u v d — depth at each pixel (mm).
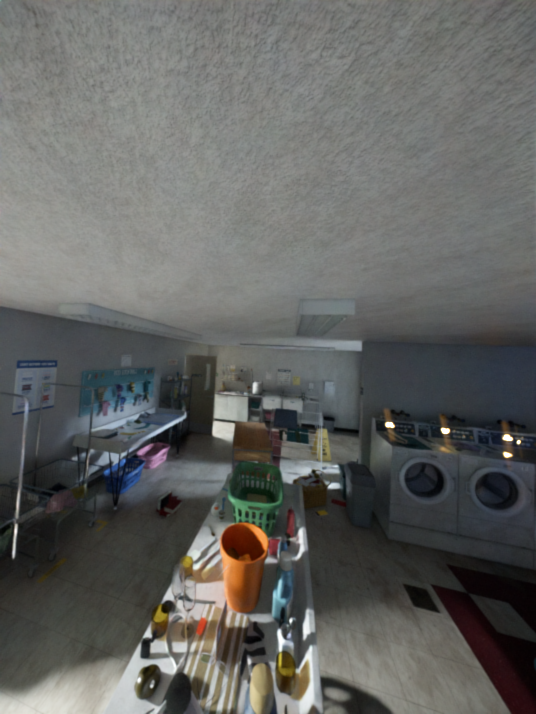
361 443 3606
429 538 2566
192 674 870
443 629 1769
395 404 3521
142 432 3451
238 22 250
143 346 4379
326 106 327
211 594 1169
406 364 3514
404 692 1416
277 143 387
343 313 1293
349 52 269
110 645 1563
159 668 849
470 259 757
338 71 287
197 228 661
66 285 1345
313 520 2899
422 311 1500
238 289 1236
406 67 279
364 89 304
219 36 261
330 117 341
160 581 2019
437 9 233
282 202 532
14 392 2349
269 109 335
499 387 3235
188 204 557
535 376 3149
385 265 838
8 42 277
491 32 247
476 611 1914
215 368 5823
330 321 1601
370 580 2137
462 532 2493
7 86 324
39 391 2584
